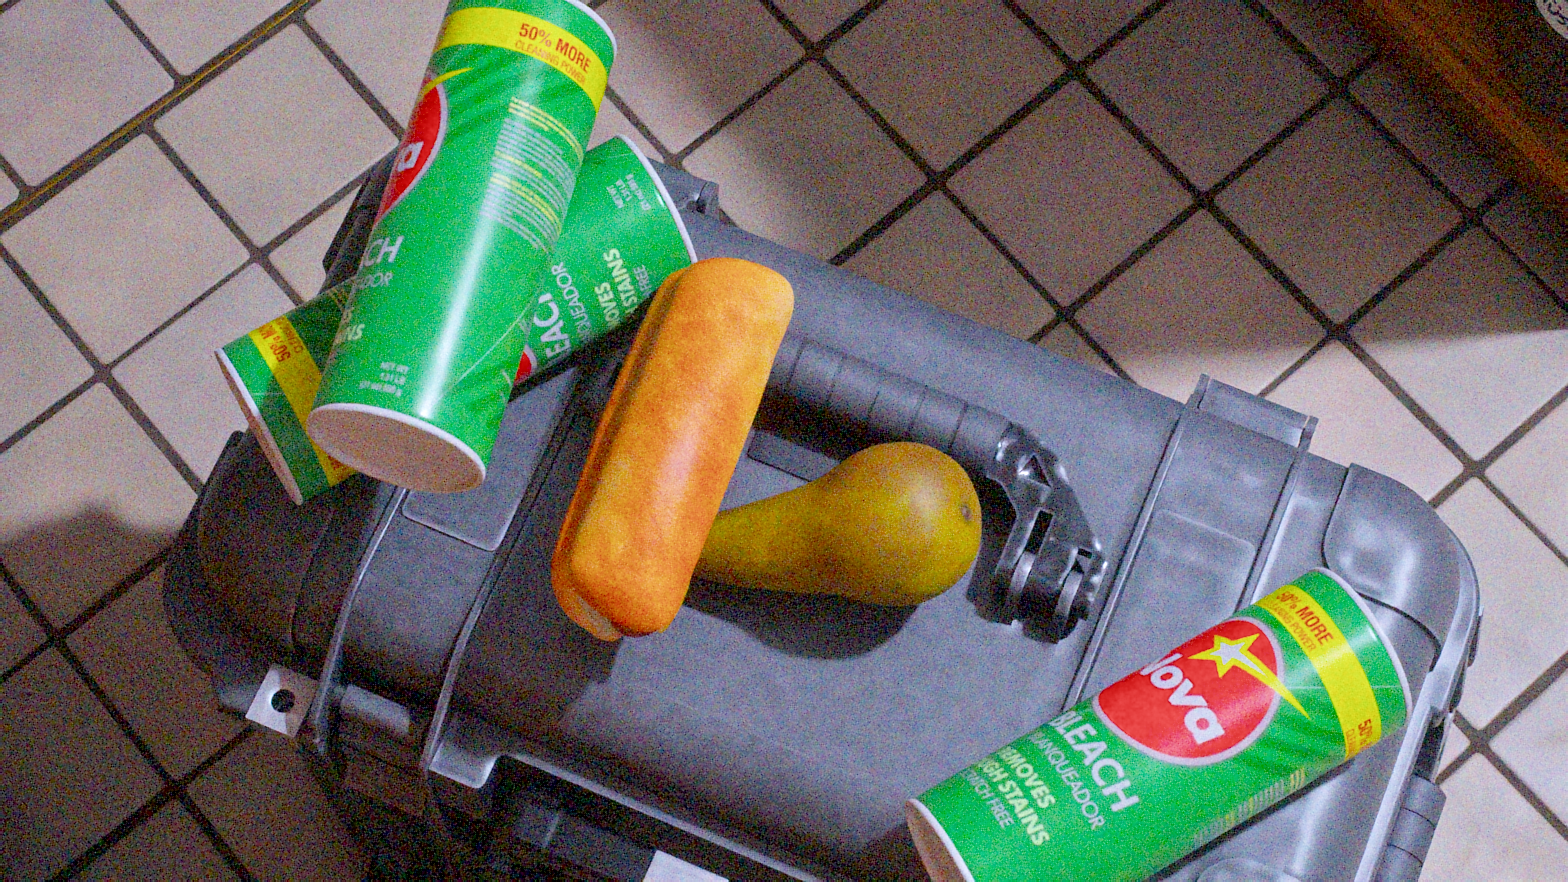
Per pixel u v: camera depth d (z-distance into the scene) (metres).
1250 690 1.094
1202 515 1.193
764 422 1.206
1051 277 1.699
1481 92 1.643
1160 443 1.204
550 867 1.193
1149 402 1.216
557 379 1.212
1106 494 1.196
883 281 1.698
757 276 1.148
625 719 1.165
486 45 1.119
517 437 1.203
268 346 1.146
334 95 1.740
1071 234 1.709
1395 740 1.173
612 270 1.167
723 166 1.724
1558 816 1.585
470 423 1.075
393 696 1.213
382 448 1.099
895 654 1.171
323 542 1.188
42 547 1.638
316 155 1.726
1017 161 1.726
